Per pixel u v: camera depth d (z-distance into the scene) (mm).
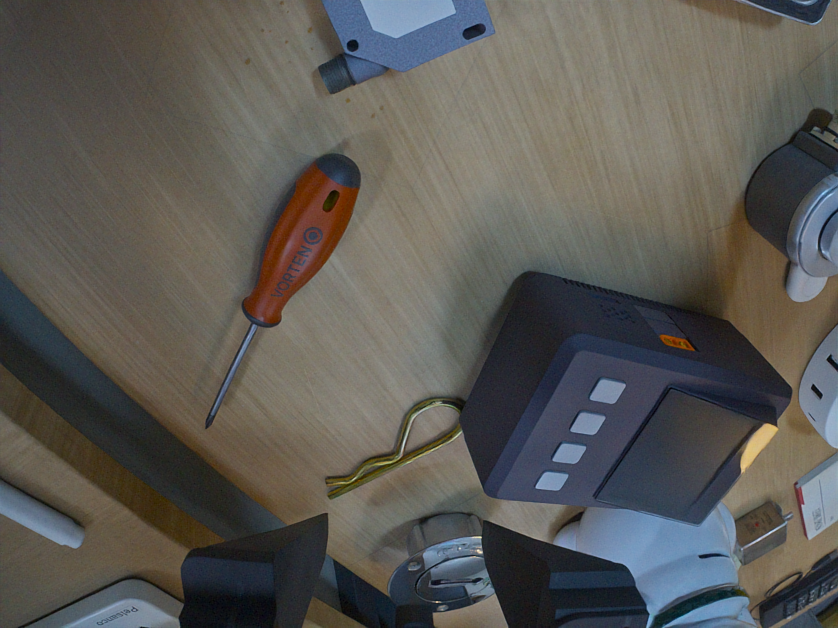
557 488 295
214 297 236
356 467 330
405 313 279
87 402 274
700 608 355
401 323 281
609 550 388
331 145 217
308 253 215
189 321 237
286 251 211
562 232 282
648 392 274
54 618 251
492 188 255
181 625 148
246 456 295
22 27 140
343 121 213
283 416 289
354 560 384
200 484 350
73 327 214
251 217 221
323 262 225
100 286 210
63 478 212
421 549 361
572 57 229
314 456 313
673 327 302
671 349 277
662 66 244
